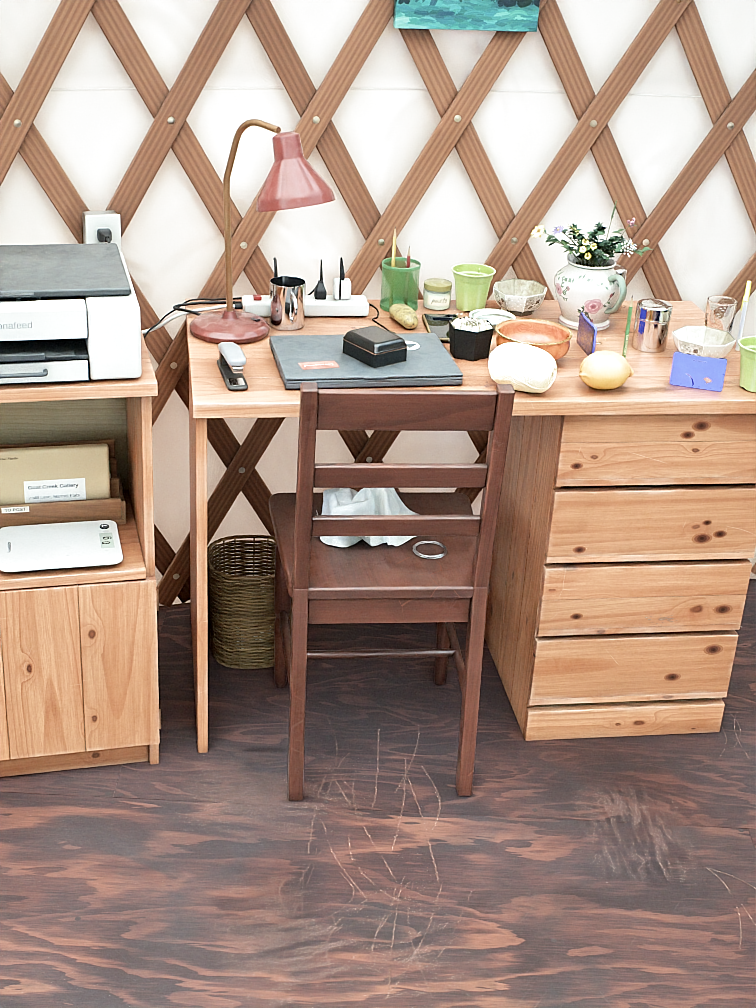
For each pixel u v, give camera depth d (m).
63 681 2.632
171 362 3.045
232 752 2.840
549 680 2.867
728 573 2.812
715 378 2.639
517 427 2.943
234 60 2.842
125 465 2.835
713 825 2.714
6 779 2.725
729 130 3.067
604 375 2.580
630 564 2.781
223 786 2.741
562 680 2.871
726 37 3.017
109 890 2.466
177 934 2.379
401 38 2.913
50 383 2.377
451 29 2.867
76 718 2.675
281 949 2.361
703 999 2.311
